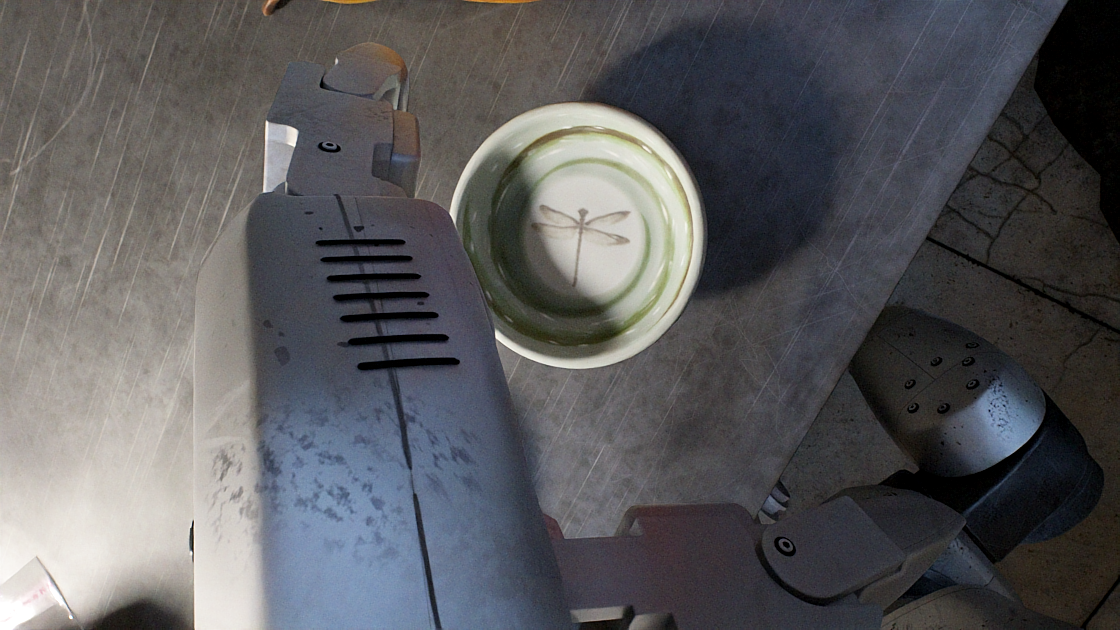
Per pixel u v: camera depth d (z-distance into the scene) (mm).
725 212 257
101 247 327
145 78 311
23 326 345
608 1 258
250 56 297
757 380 261
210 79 303
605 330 260
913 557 117
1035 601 1081
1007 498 411
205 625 69
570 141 256
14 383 351
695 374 267
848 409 1116
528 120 247
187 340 321
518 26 267
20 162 333
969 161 236
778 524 114
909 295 1075
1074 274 1017
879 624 103
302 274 84
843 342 252
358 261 89
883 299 247
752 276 257
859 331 250
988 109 232
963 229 1046
